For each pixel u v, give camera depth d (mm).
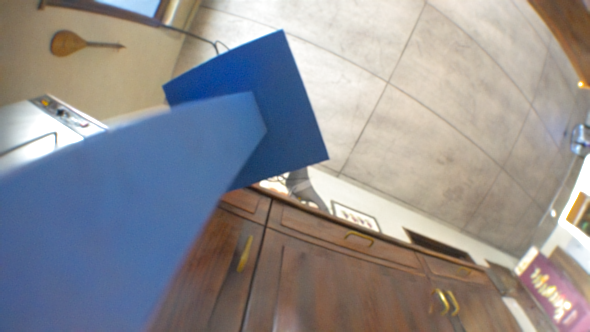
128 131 119
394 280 607
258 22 2157
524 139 2560
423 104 2473
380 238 823
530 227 3276
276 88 488
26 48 455
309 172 2608
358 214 2140
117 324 67
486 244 3363
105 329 59
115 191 99
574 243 2376
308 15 2127
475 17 1957
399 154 2722
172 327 255
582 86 469
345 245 683
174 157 165
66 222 63
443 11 1991
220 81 480
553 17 352
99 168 90
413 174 2821
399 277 639
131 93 1765
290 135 529
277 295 415
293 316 379
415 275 682
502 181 2851
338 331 379
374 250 724
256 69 472
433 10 2003
